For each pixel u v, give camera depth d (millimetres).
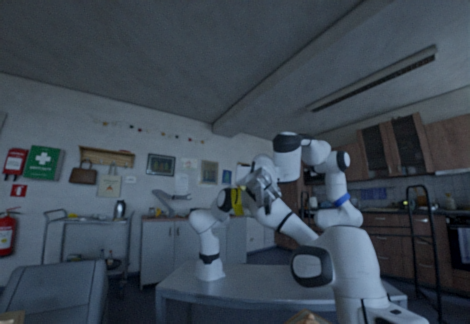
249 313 1340
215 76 1811
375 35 1012
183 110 2566
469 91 1561
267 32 1251
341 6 990
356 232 265
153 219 1817
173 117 2645
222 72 1748
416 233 1564
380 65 1487
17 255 1266
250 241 3113
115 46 1302
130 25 1126
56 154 1550
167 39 1293
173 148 2566
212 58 1542
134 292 1540
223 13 1092
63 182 1641
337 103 2273
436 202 1757
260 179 405
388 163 2083
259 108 2178
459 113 1639
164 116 2555
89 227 1724
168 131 2559
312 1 980
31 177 1381
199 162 2796
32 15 914
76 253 1590
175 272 829
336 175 793
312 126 3115
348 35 1043
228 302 620
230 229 2409
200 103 2379
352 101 2189
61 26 1039
